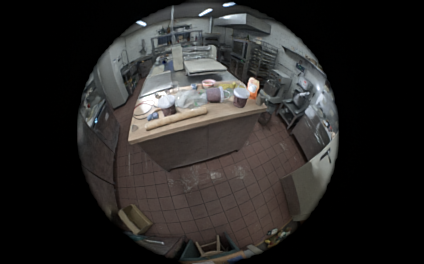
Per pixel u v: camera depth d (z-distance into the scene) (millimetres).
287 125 1946
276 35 1235
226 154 1543
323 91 811
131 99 2464
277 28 974
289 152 1533
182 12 1355
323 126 795
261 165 1423
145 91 985
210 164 1448
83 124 473
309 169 674
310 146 1183
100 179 651
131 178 1206
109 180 873
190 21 2360
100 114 961
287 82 1730
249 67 2325
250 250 453
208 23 2646
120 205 847
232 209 1056
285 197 1043
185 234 803
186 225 900
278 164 1412
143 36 2147
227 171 1386
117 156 1391
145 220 766
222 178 1326
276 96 2113
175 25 2341
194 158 1208
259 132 1801
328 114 842
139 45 2454
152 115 716
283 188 1137
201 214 1018
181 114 682
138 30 1670
